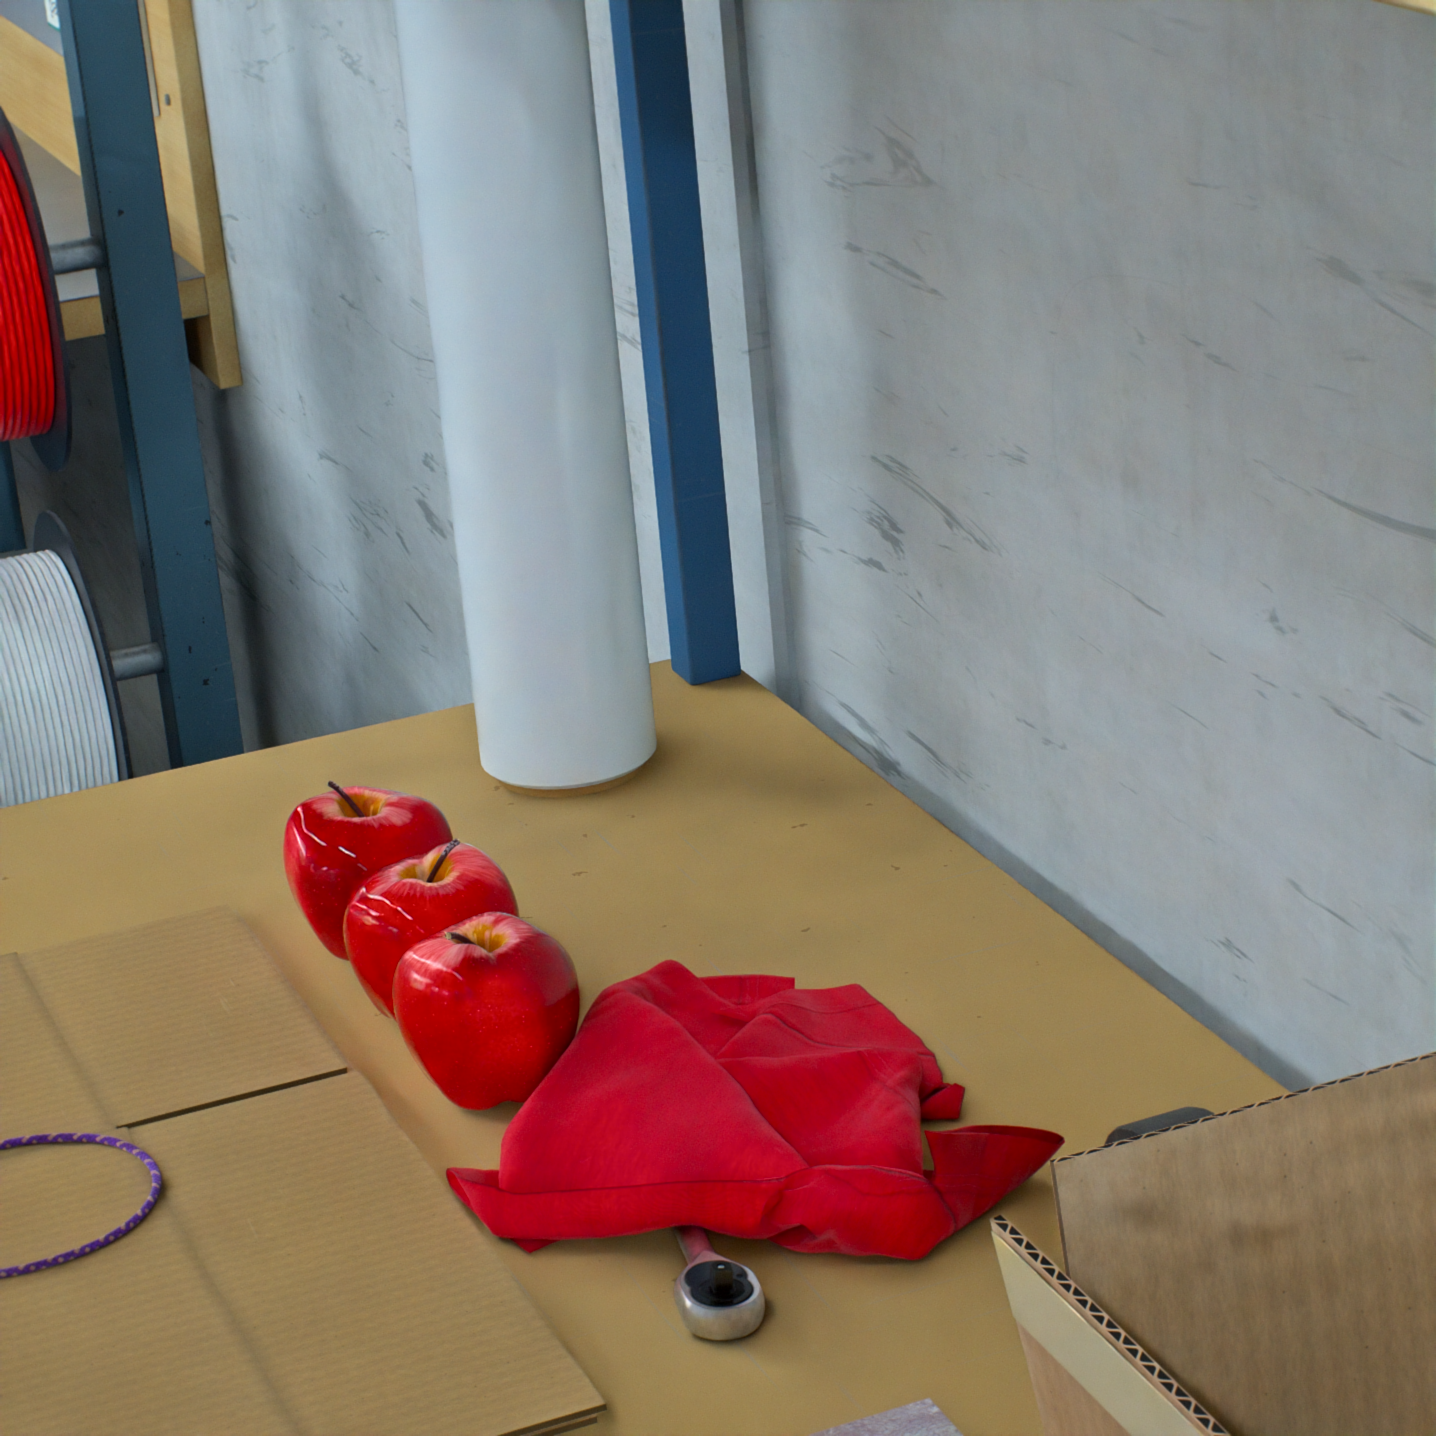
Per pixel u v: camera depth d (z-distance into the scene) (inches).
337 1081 58.59
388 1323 51.27
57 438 101.35
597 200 66.47
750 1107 54.91
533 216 65.43
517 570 67.94
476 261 65.76
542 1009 56.71
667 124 70.74
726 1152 53.92
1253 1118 33.67
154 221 102.25
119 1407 49.75
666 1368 50.07
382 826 62.52
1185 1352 33.77
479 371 66.61
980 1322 50.51
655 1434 48.52
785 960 62.14
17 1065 60.13
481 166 65.02
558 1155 54.61
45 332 98.63
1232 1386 34.02
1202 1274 33.72
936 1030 59.15
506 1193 53.21
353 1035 60.80
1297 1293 34.13
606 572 68.38
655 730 71.05
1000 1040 58.61
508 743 69.55
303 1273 52.81
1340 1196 34.15
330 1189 55.16
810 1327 50.77
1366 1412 34.61
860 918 63.50
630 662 69.41
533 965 56.91
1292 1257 34.05
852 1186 52.30
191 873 67.90
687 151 71.08
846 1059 56.51
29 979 63.36
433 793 70.63
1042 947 61.76
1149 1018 58.90
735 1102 54.96
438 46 64.41
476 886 59.76
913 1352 49.92
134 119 101.10
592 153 66.12
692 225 71.62
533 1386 49.38
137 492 105.24
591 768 69.47
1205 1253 33.70
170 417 104.28
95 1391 50.19
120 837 69.86
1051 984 60.39
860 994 60.45
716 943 63.03
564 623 68.30
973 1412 48.37
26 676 102.23
